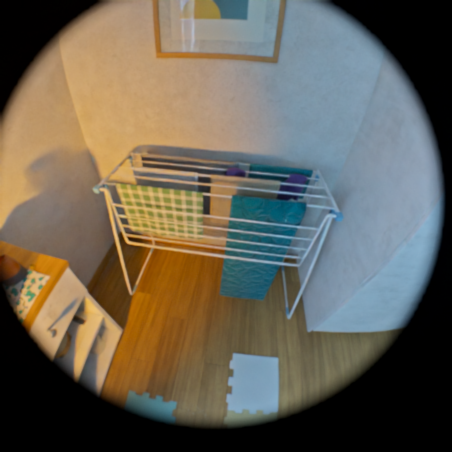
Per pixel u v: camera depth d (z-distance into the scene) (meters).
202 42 0.764
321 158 1.024
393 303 0.808
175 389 0.920
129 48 0.810
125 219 1.569
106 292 1.319
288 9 0.649
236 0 0.650
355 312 0.889
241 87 0.866
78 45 0.808
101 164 1.250
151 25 0.744
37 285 0.540
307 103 0.866
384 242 0.660
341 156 0.999
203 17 0.703
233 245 0.900
